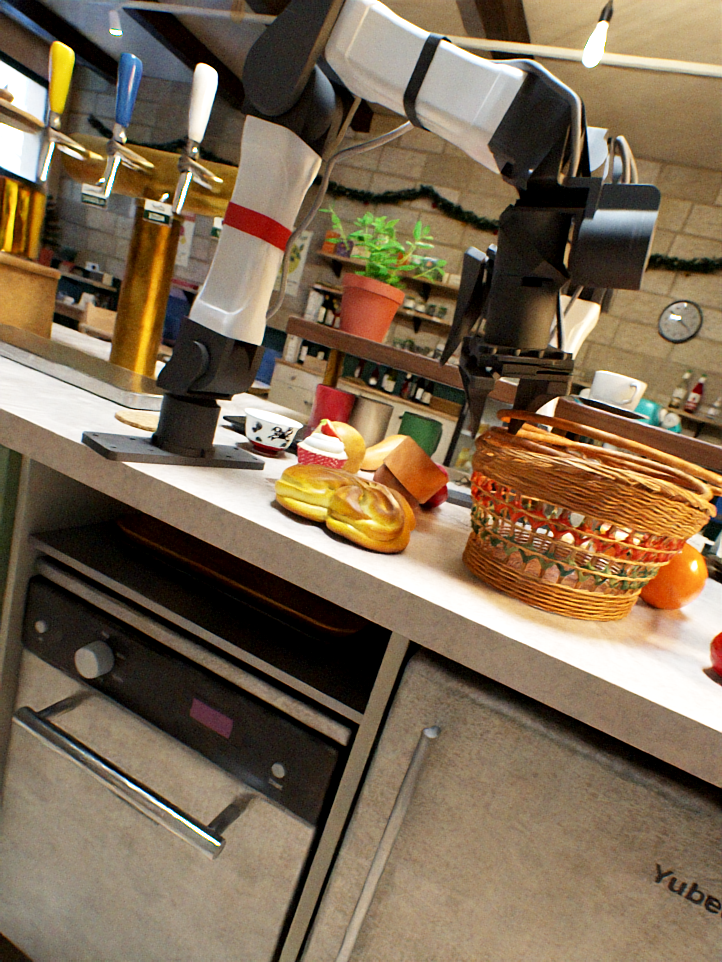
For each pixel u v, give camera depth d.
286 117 0.504
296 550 0.497
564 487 0.457
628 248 0.419
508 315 0.471
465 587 0.513
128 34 4.892
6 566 0.688
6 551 0.680
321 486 0.548
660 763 0.430
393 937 0.516
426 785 0.480
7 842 0.800
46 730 0.643
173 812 0.589
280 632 0.644
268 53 0.490
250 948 0.649
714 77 3.110
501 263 0.464
